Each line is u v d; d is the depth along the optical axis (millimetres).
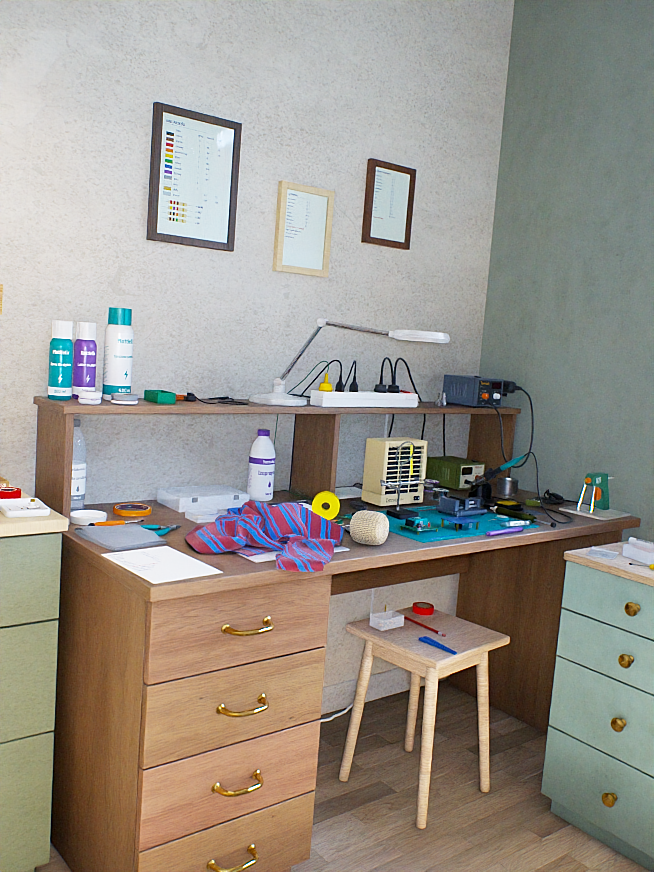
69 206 1975
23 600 1635
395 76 2534
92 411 1839
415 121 2608
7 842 1683
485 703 2260
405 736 2489
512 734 2651
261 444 2255
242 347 2327
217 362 2284
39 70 1891
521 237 2796
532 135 2755
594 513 2413
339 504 2108
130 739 1565
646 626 1949
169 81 2087
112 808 1635
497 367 2884
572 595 2110
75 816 1788
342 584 2562
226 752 1642
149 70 2051
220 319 2271
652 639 1950
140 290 2115
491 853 2019
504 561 2795
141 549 1693
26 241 1925
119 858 1611
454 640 2186
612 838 2075
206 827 1637
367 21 2441
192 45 2112
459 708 2812
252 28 2211
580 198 2612
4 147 1867
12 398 1953
